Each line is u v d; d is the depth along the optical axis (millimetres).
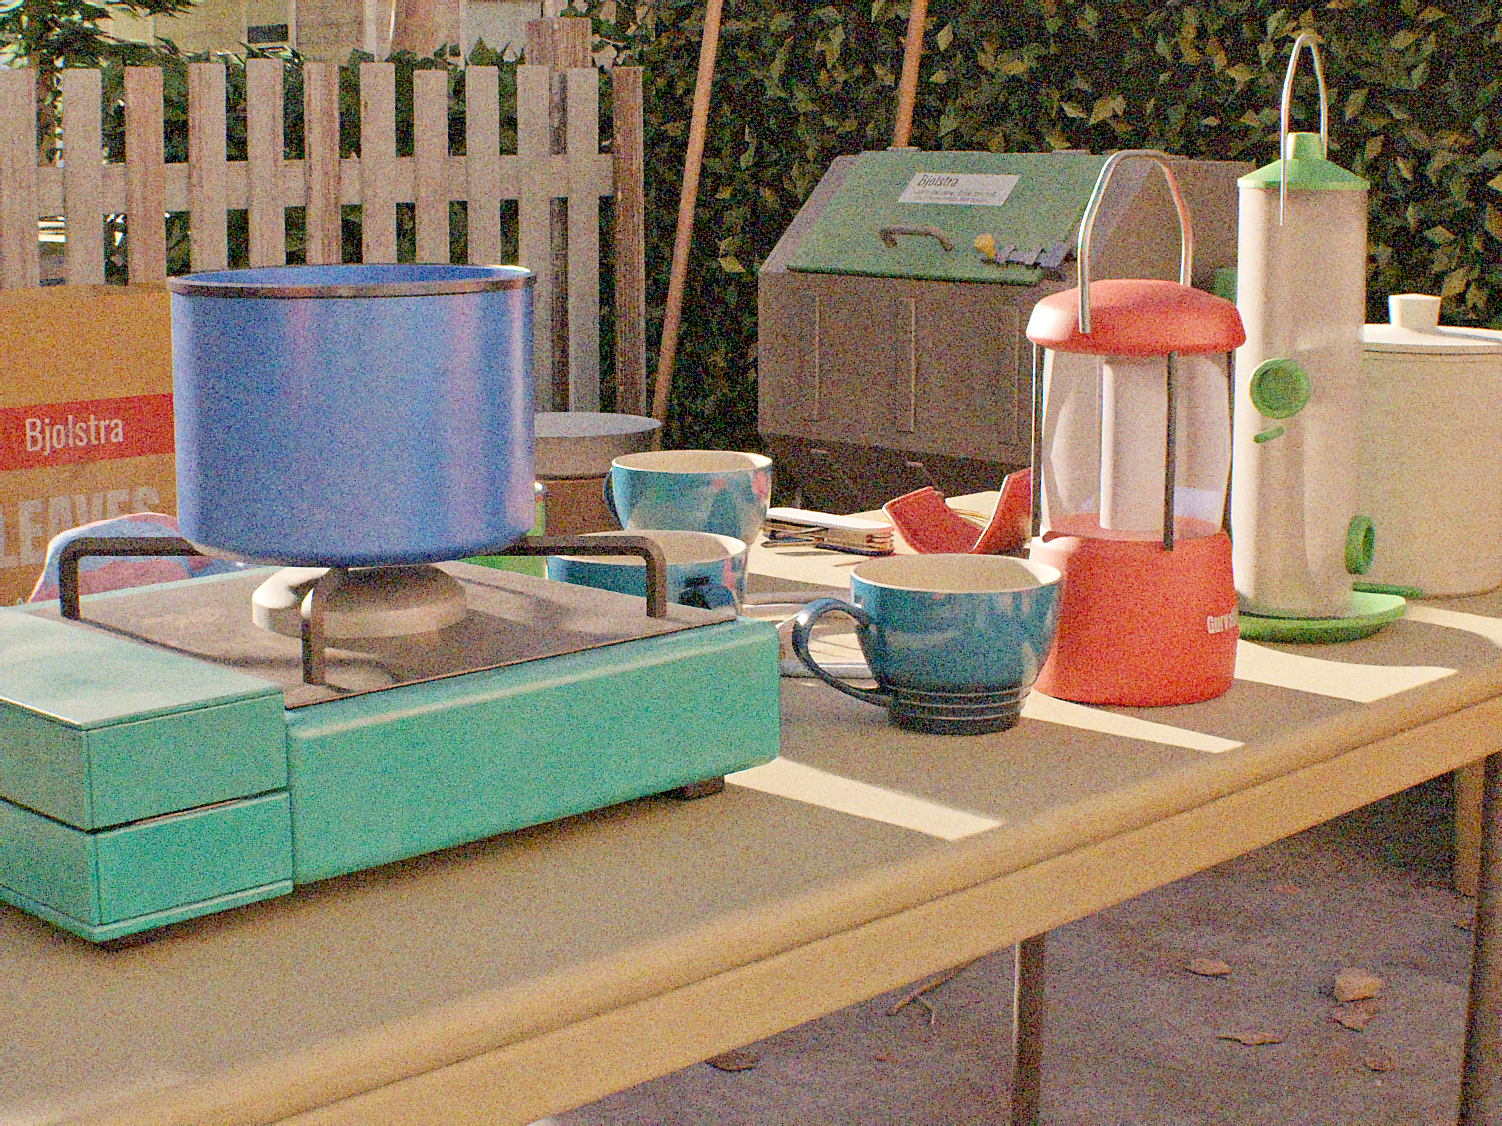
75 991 801
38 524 3561
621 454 4148
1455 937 3044
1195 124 4080
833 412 3647
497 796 934
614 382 5175
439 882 925
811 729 1162
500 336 979
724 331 5039
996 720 1148
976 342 3433
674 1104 2542
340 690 900
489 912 889
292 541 956
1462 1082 1594
